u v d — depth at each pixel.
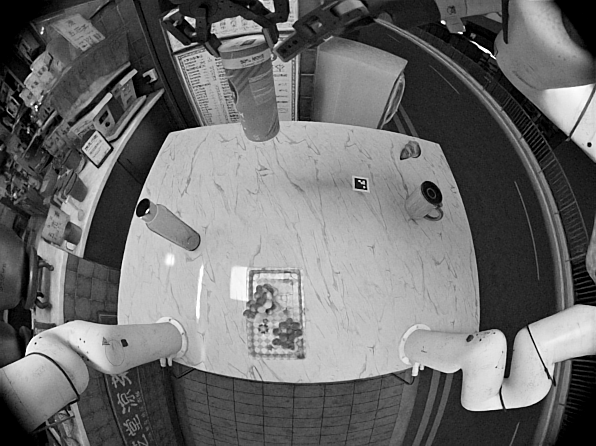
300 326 0.409
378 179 0.601
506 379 0.099
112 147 0.586
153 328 0.317
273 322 0.437
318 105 1.197
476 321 0.414
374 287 0.474
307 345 0.419
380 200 0.571
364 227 0.536
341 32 0.102
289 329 0.404
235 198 0.562
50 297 0.226
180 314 0.432
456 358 0.205
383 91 0.843
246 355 0.404
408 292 0.467
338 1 0.060
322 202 0.562
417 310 0.447
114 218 0.667
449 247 0.517
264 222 0.536
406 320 0.438
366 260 0.501
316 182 0.588
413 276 0.484
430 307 0.448
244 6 0.084
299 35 0.107
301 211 0.550
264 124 0.273
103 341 0.146
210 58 0.644
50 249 0.298
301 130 0.676
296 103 0.975
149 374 0.683
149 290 0.448
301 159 0.621
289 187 0.579
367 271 0.490
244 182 0.584
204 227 0.527
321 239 0.521
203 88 0.821
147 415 0.458
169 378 0.860
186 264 0.485
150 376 0.683
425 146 0.685
